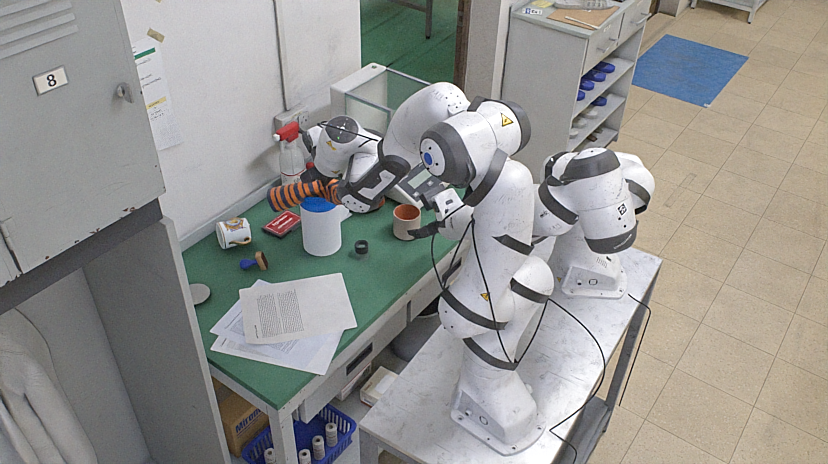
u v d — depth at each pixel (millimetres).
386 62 4713
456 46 3281
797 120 4276
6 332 1588
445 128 1214
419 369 1691
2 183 1056
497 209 1237
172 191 1948
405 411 1597
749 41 5141
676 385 2694
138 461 2274
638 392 2663
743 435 2529
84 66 1090
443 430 1561
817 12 5604
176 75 1804
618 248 1417
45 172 1108
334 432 2217
